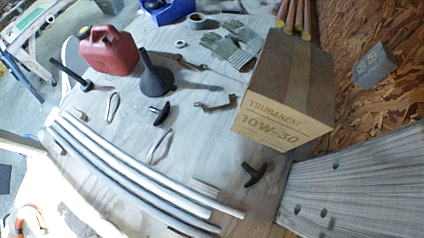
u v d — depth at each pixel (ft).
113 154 1.524
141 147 1.560
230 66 1.958
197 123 1.662
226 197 1.383
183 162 1.509
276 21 2.255
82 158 1.420
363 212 0.465
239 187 1.417
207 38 2.037
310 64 0.991
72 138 1.520
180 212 1.272
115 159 1.434
